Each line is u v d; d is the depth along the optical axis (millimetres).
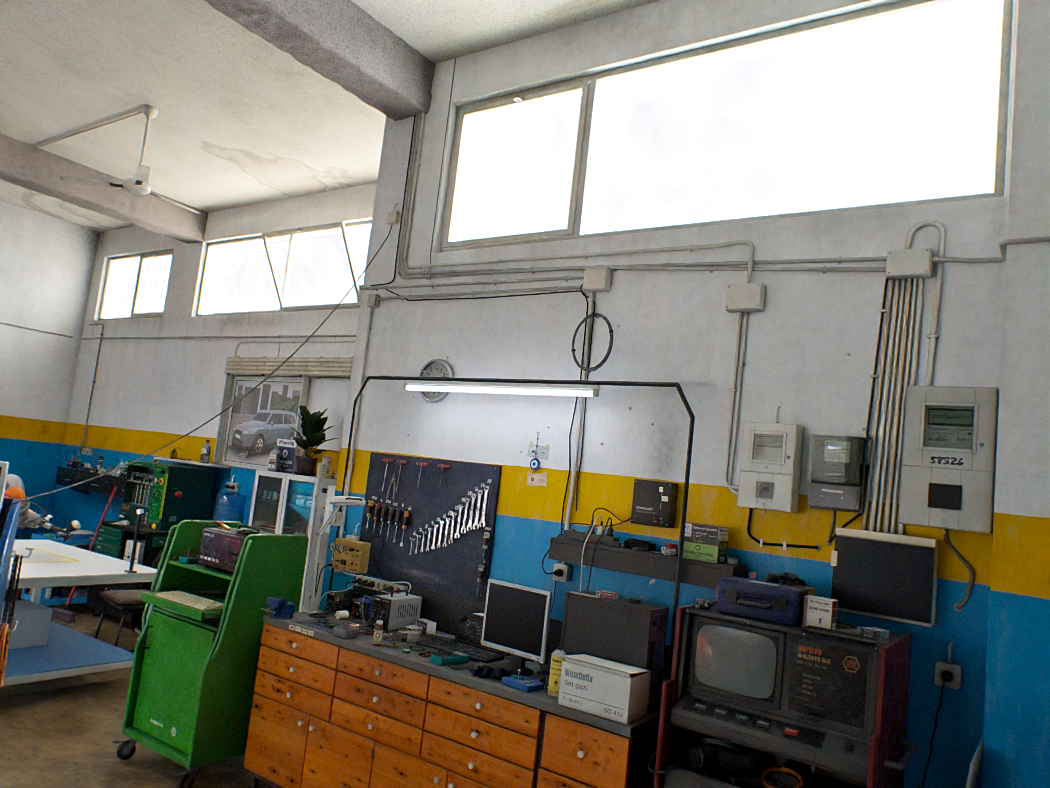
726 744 2933
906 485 3024
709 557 3386
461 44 4808
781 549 3378
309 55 4473
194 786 4140
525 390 3997
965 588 2971
